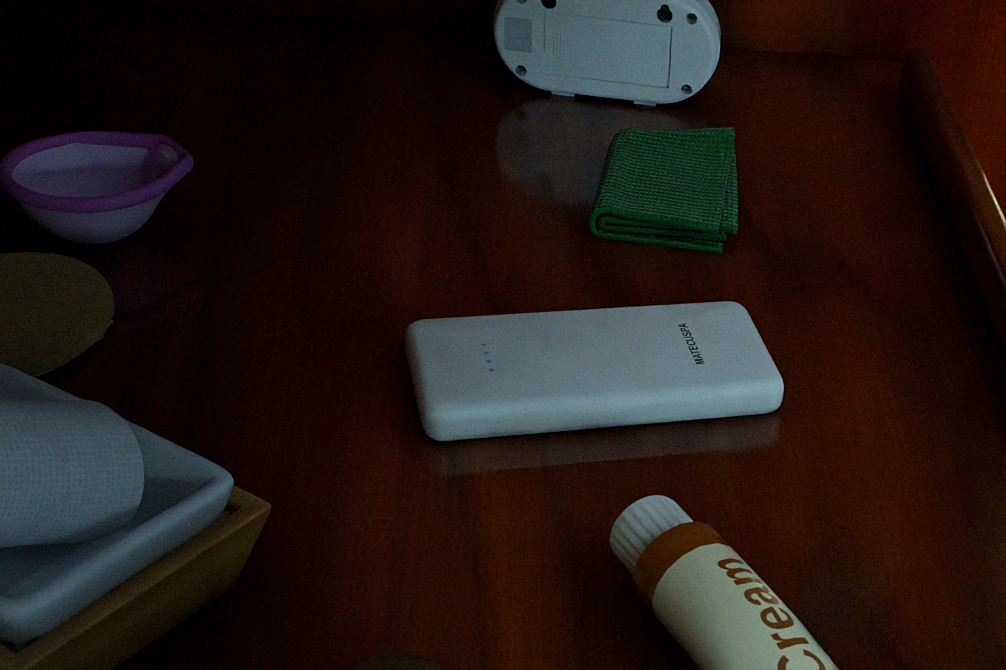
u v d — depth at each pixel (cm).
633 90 89.0
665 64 88.2
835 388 70.2
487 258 74.5
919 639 58.2
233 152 78.7
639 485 62.8
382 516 59.1
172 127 79.8
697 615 53.3
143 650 52.2
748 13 96.9
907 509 64.2
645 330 68.6
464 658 54.1
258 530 53.5
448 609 55.8
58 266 67.3
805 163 87.0
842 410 69.0
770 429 67.1
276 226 73.9
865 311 75.7
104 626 48.6
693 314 70.2
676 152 82.9
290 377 65.0
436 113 85.2
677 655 55.7
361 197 77.1
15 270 66.6
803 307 75.2
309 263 71.9
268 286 69.9
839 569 60.6
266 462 60.6
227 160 78.0
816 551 61.3
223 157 78.2
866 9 98.1
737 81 94.1
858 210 83.6
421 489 60.7
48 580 50.6
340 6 92.3
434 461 62.1
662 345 67.9
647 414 65.4
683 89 89.7
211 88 83.7
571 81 88.4
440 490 60.8
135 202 68.4
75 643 47.7
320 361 66.2
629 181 79.5
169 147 72.0
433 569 57.3
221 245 72.0
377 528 58.6
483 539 59.0
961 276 79.7
